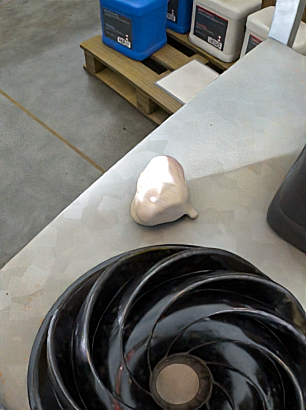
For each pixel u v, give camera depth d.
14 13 1.827
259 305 0.235
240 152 0.405
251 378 0.217
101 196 0.375
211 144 0.410
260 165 0.397
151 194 0.320
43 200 1.232
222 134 0.417
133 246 0.350
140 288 0.235
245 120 0.429
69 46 1.641
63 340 0.237
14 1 1.907
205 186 0.383
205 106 0.438
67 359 0.230
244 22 1.229
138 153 0.402
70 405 0.198
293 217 0.322
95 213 0.366
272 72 0.475
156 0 1.176
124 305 0.230
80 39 1.668
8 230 1.175
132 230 0.358
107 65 1.375
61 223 0.360
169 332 0.243
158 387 0.287
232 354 0.236
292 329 0.224
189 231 0.358
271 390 0.209
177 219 0.364
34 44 1.657
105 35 1.372
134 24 1.219
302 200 0.297
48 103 1.452
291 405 0.207
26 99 1.465
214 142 0.411
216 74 1.337
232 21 1.202
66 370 0.222
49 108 1.438
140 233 0.356
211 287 0.251
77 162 1.309
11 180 1.270
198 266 0.266
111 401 0.207
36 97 1.470
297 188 0.294
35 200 1.232
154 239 0.353
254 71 0.474
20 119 1.410
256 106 0.441
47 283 0.330
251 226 0.361
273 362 0.228
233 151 0.406
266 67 0.480
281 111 0.439
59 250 0.346
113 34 1.335
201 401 0.256
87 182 1.269
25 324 0.310
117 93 1.466
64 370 0.219
